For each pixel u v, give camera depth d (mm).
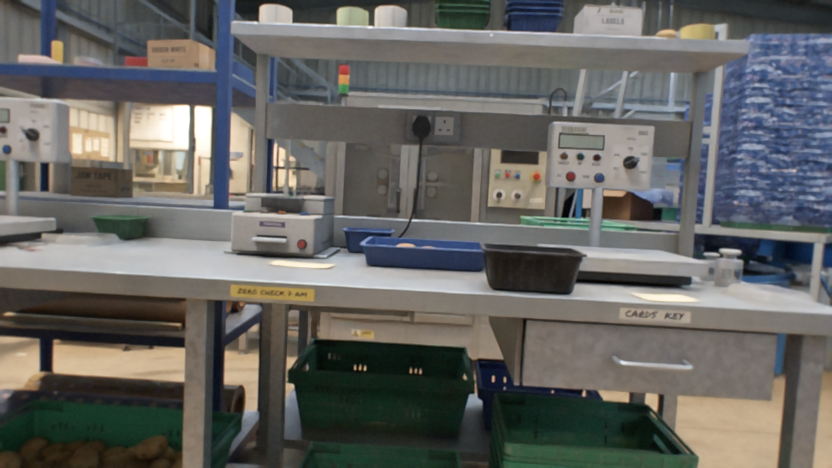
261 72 1569
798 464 1003
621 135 1380
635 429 1429
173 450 1514
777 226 3500
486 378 2096
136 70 1669
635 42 1324
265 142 1587
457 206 3781
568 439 1434
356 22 1413
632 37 1324
